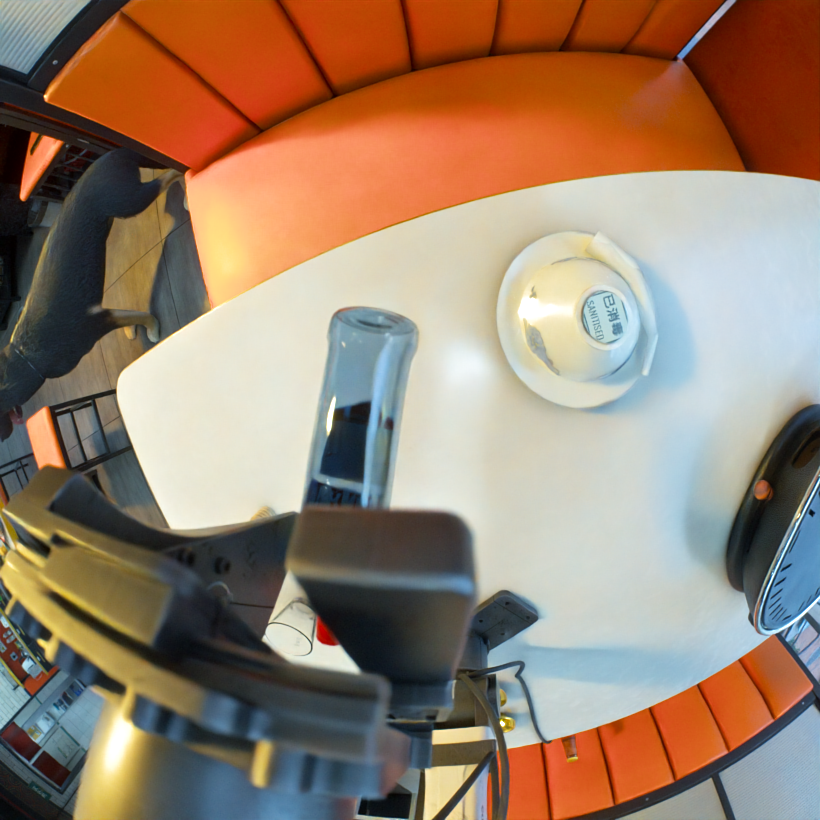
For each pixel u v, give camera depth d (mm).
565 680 376
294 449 329
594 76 397
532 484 310
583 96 419
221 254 579
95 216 624
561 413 292
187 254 1037
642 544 313
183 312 1091
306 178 526
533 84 429
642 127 415
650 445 288
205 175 546
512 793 533
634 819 282
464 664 300
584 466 301
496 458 308
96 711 2066
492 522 324
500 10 301
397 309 288
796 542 184
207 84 332
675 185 223
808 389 238
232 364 316
